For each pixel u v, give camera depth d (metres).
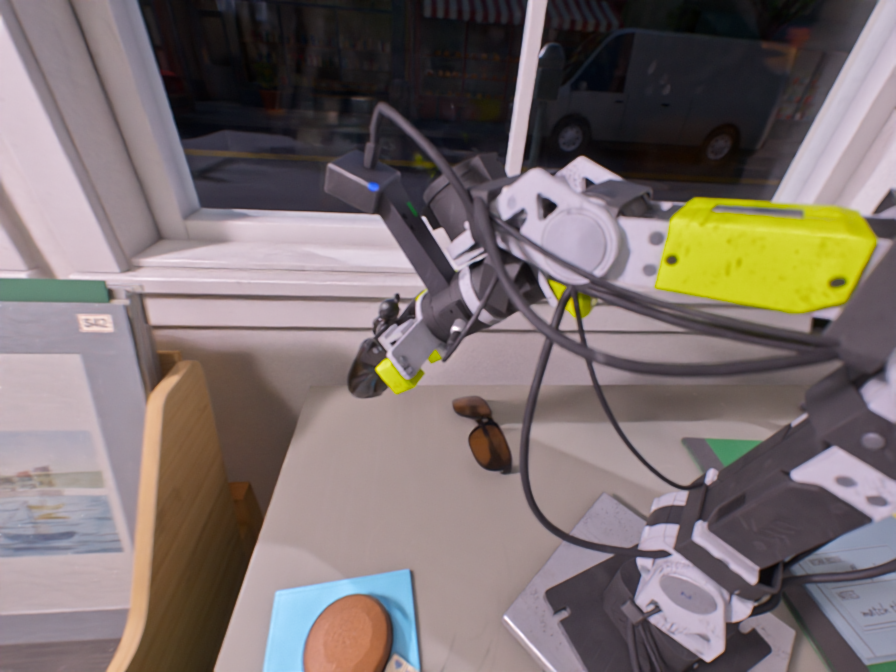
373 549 0.444
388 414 0.621
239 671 0.348
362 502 0.492
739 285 0.190
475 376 0.758
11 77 0.428
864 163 0.651
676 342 0.744
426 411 0.631
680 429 0.633
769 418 0.667
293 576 0.416
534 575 0.431
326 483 0.511
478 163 0.272
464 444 0.579
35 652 0.548
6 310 0.415
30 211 0.526
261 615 0.385
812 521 0.218
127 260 0.575
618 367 0.178
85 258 0.551
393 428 0.597
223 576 0.590
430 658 0.364
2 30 0.405
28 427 0.459
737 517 0.245
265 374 0.718
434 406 0.642
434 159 0.242
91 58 0.506
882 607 0.412
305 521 0.467
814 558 0.452
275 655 0.356
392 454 0.556
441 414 0.628
